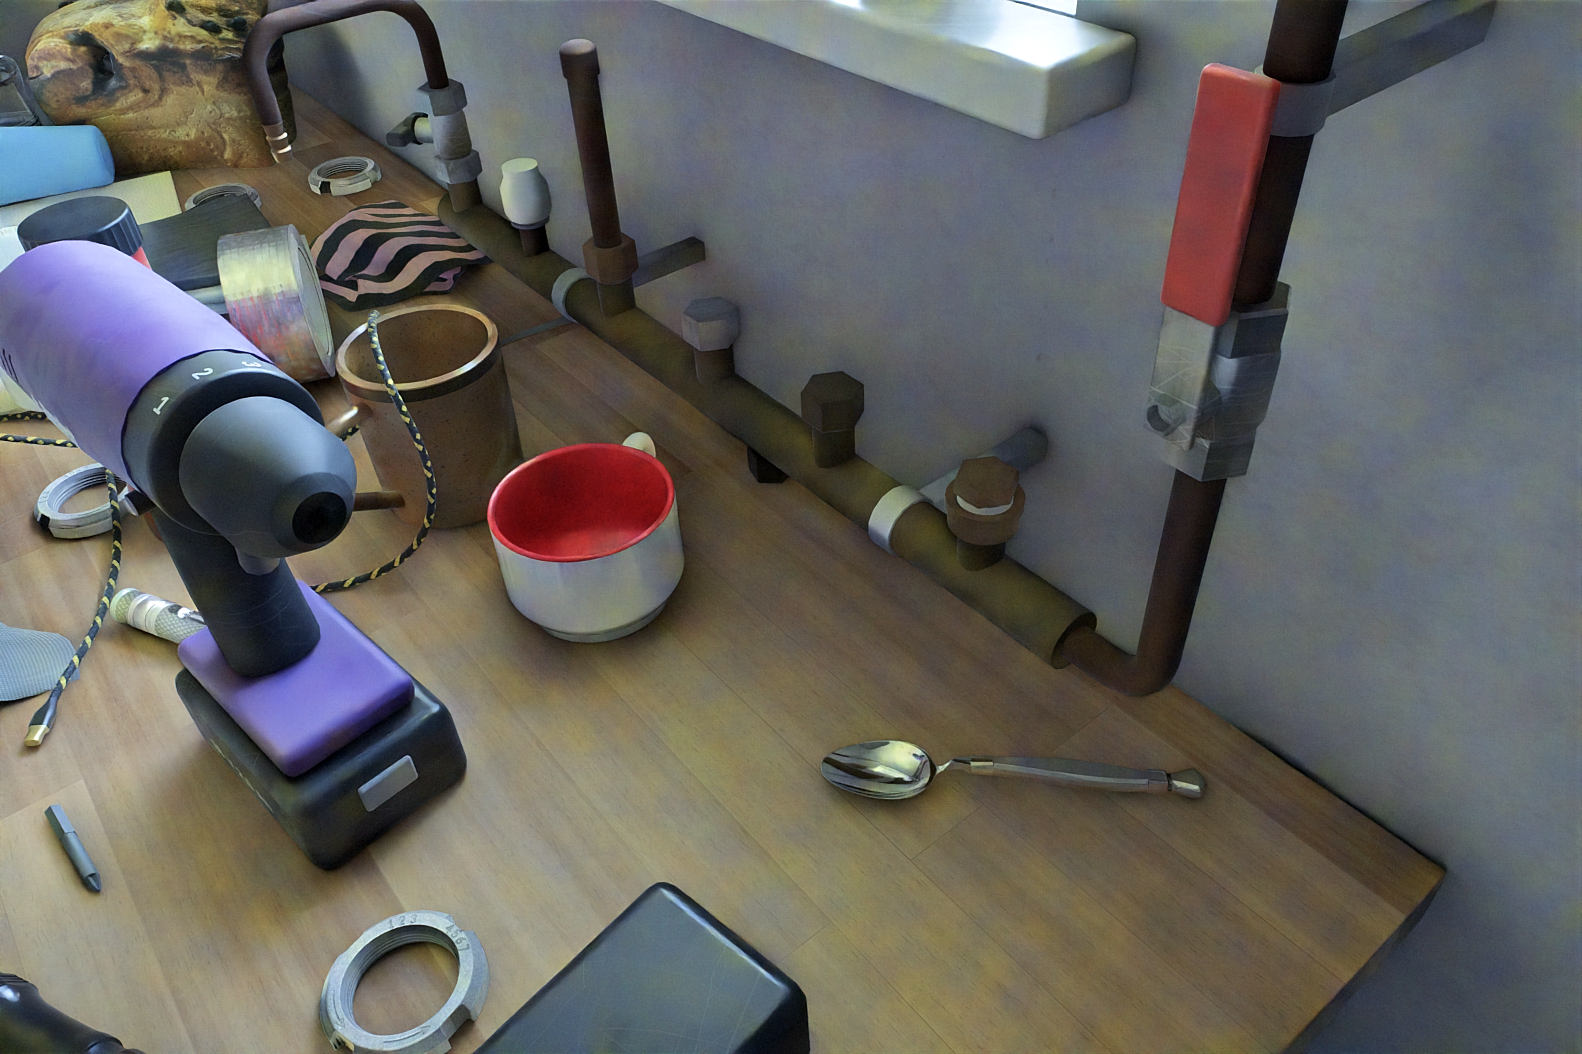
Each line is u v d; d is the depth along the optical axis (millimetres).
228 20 979
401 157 1054
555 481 595
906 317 572
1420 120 339
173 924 460
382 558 625
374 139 1091
